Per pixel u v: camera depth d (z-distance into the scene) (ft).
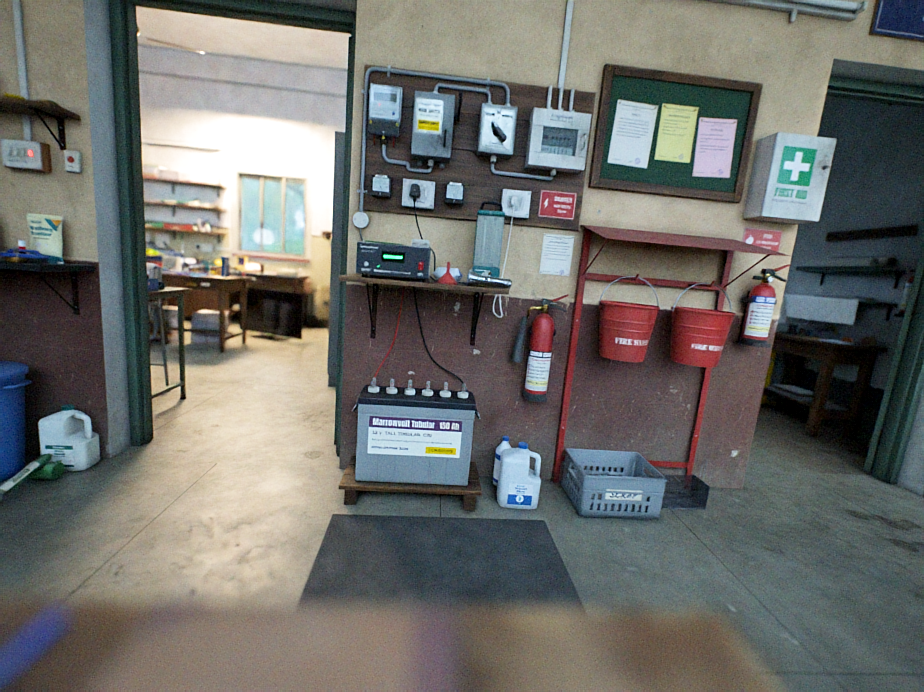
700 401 7.087
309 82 19.481
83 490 5.786
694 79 6.209
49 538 4.817
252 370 12.355
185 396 9.586
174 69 19.028
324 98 19.817
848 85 6.906
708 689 0.992
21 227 6.039
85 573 4.361
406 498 6.286
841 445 10.300
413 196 6.052
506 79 6.124
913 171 10.074
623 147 6.343
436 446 6.059
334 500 6.070
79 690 0.870
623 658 1.055
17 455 5.984
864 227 11.137
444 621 1.031
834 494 7.638
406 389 6.189
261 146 19.996
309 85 19.503
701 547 5.715
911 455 8.078
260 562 4.730
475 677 0.972
